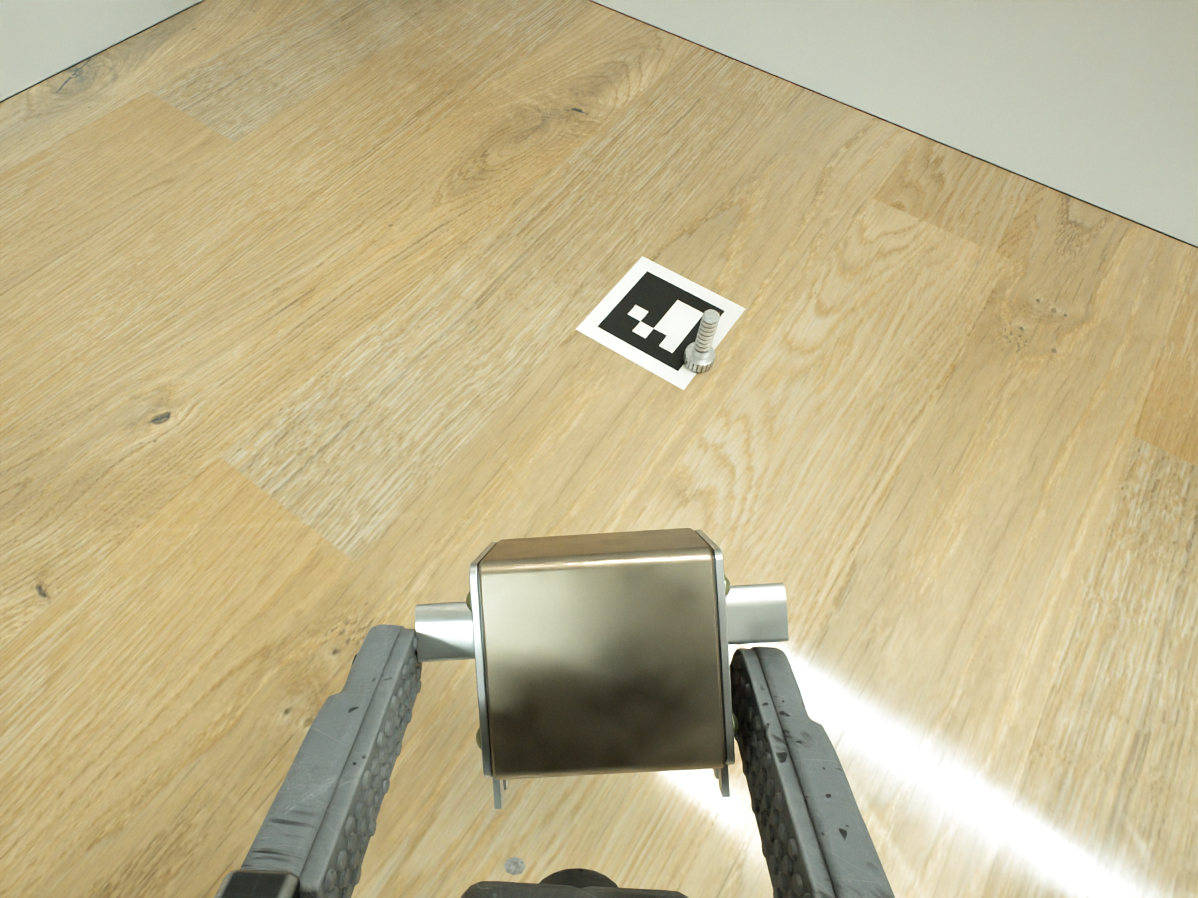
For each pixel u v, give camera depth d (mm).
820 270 358
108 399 304
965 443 306
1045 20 344
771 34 430
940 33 375
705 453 299
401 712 130
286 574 265
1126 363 332
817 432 306
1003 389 322
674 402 312
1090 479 298
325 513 279
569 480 290
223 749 233
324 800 102
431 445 297
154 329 325
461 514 280
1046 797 233
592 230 369
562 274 351
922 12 373
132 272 343
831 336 335
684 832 224
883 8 383
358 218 368
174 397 305
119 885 212
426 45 455
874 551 277
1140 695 251
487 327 332
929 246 370
